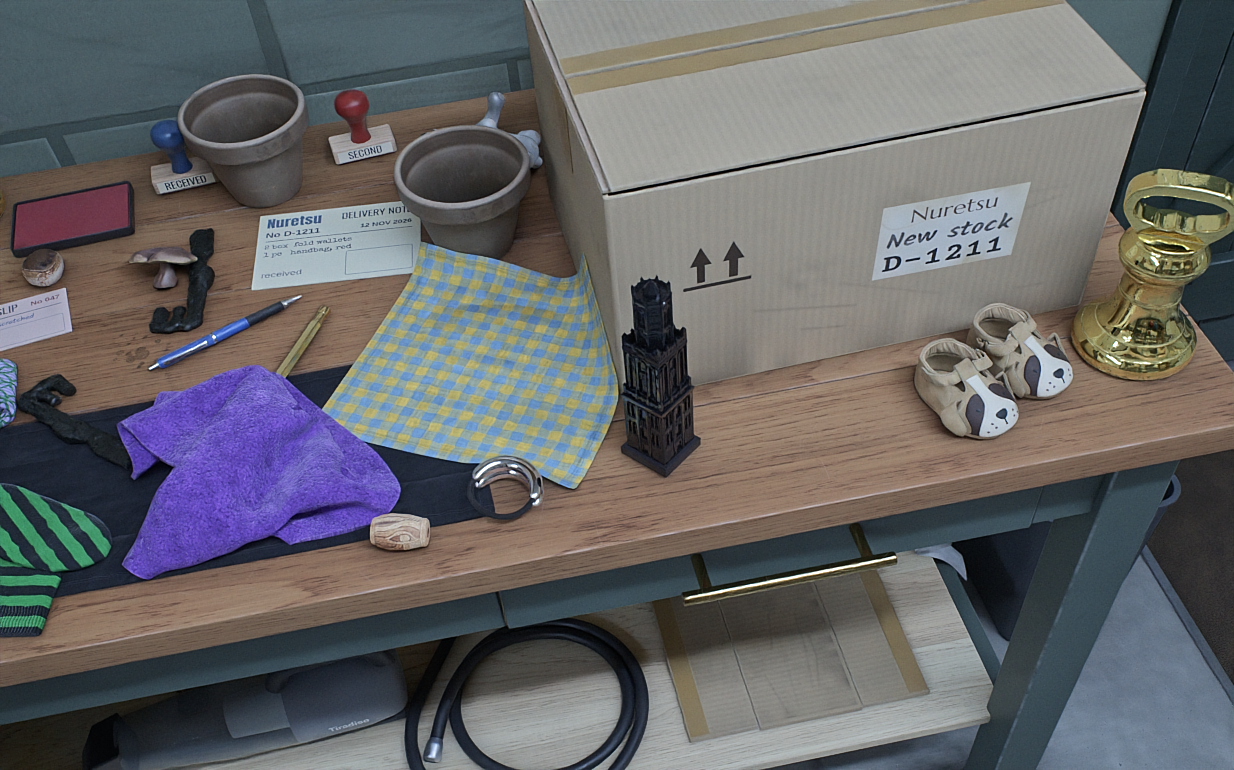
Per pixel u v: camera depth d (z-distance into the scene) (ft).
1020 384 3.219
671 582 3.454
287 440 3.224
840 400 3.305
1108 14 4.572
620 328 3.138
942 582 5.245
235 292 3.755
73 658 2.997
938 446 3.180
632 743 4.814
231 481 3.078
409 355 3.514
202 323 3.676
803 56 3.074
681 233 2.938
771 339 3.294
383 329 3.594
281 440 3.196
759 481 3.147
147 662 3.302
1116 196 5.274
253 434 3.139
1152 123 4.965
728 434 3.255
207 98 3.929
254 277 3.786
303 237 3.893
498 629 5.197
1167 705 5.630
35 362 3.618
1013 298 3.382
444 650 5.145
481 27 4.147
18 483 3.311
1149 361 3.232
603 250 3.019
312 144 4.218
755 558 3.439
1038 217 3.162
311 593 3.021
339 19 4.031
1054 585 3.974
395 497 3.139
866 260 3.145
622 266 2.977
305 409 3.239
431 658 5.179
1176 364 3.244
